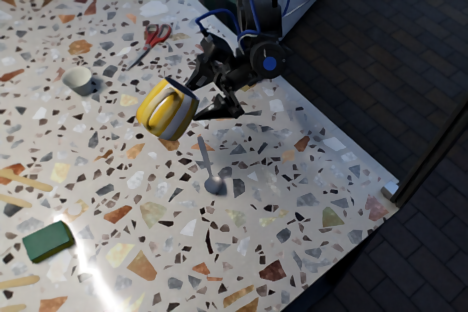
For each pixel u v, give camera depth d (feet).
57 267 2.513
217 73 2.349
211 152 3.038
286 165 2.998
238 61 2.334
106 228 2.668
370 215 2.794
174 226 2.693
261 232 2.691
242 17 2.237
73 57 3.539
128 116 3.198
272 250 2.624
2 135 3.050
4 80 3.357
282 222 2.737
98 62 3.517
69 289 2.442
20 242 2.593
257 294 2.466
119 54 3.582
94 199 2.782
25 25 3.744
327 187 2.906
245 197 2.834
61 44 3.624
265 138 3.132
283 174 2.953
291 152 3.067
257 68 2.152
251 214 2.762
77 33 3.713
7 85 3.328
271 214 2.768
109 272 2.508
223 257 2.586
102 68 3.478
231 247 2.625
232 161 3.000
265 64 2.149
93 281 2.474
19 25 3.740
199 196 2.825
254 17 2.107
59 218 2.695
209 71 2.519
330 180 2.940
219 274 2.525
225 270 2.540
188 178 2.903
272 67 2.163
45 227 2.576
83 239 2.620
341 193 2.883
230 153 3.040
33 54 3.540
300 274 2.544
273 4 2.350
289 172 2.965
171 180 2.889
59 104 3.238
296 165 3.002
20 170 2.887
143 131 3.122
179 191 2.841
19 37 3.651
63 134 3.077
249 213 2.765
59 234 2.553
